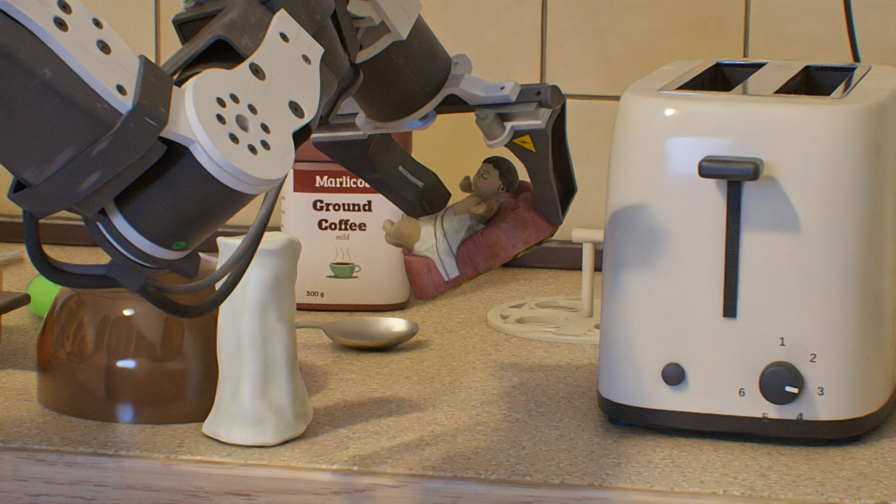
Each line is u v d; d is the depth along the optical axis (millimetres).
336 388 1450
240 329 1312
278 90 1083
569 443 1331
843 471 1281
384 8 1235
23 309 1664
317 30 1164
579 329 1601
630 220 1335
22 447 1315
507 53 1812
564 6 1797
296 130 1085
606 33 1795
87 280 1078
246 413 1315
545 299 1697
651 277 1332
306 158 1647
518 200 1335
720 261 1318
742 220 1312
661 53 1789
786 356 1317
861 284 1316
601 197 1818
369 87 1269
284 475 1273
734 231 1311
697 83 1444
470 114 1827
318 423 1368
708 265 1320
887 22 1752
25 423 1361
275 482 1274
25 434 1337
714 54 1782
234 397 1319
